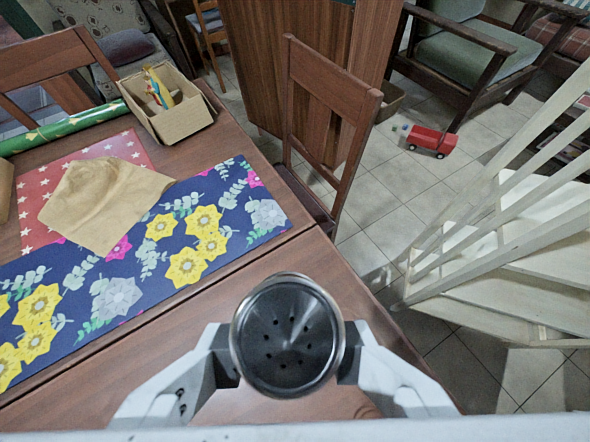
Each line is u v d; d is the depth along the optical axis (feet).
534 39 5.383
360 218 4.529
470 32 4.124
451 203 2.527
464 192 2.303
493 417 0.166
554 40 4.664
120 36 5.195
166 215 1.776
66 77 2.670
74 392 1.258
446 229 2.777
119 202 1.781
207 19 5.914
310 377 0.224
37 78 2.553
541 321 2.248
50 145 2.279
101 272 1.579
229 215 1.742
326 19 2.710
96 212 1.833
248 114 5.344
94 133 2.329
